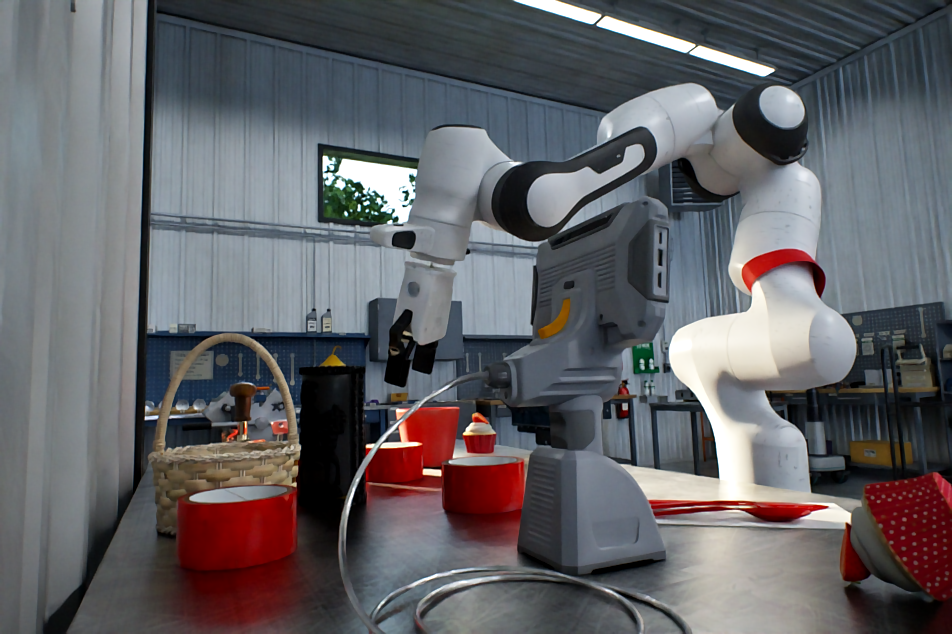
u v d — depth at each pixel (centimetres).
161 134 527.3
